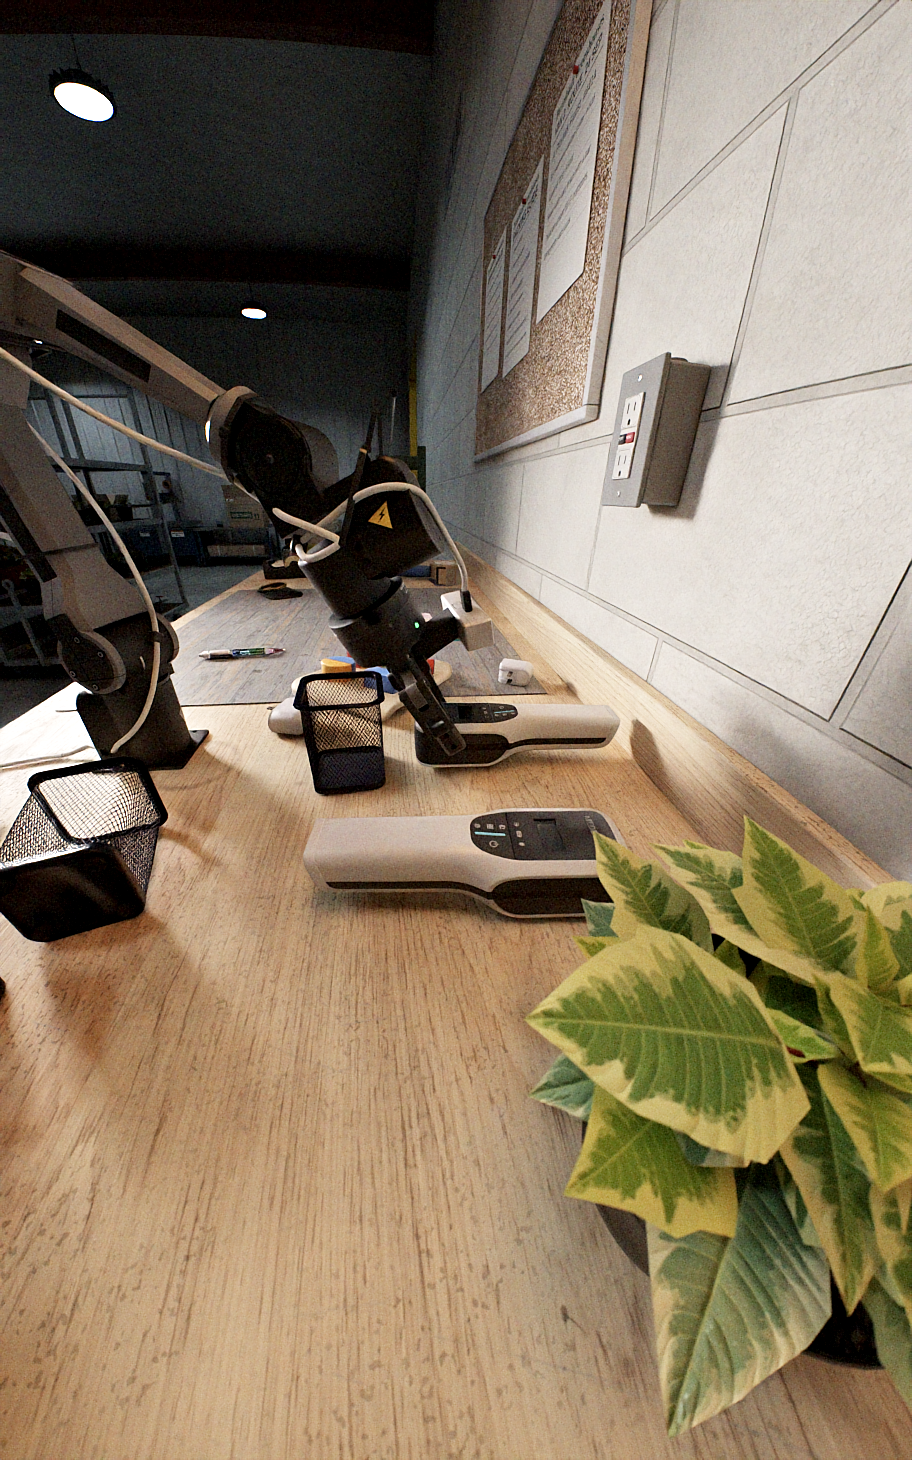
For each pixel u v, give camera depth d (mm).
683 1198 75
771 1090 79
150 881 299
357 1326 132
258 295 5059
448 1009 231
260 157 2787
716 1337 73
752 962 170
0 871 218
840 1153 77
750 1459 106
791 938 106
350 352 6136
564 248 558
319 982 241
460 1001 235
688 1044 85
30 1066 194
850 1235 65
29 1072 192
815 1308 74
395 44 1771
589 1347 128
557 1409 117
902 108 178
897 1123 70
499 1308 137
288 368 6132
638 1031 86
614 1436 111
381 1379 122
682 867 131
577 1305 137
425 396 3182
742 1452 107
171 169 2852
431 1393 119
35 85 2037
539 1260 148
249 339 5883
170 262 4005
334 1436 111
